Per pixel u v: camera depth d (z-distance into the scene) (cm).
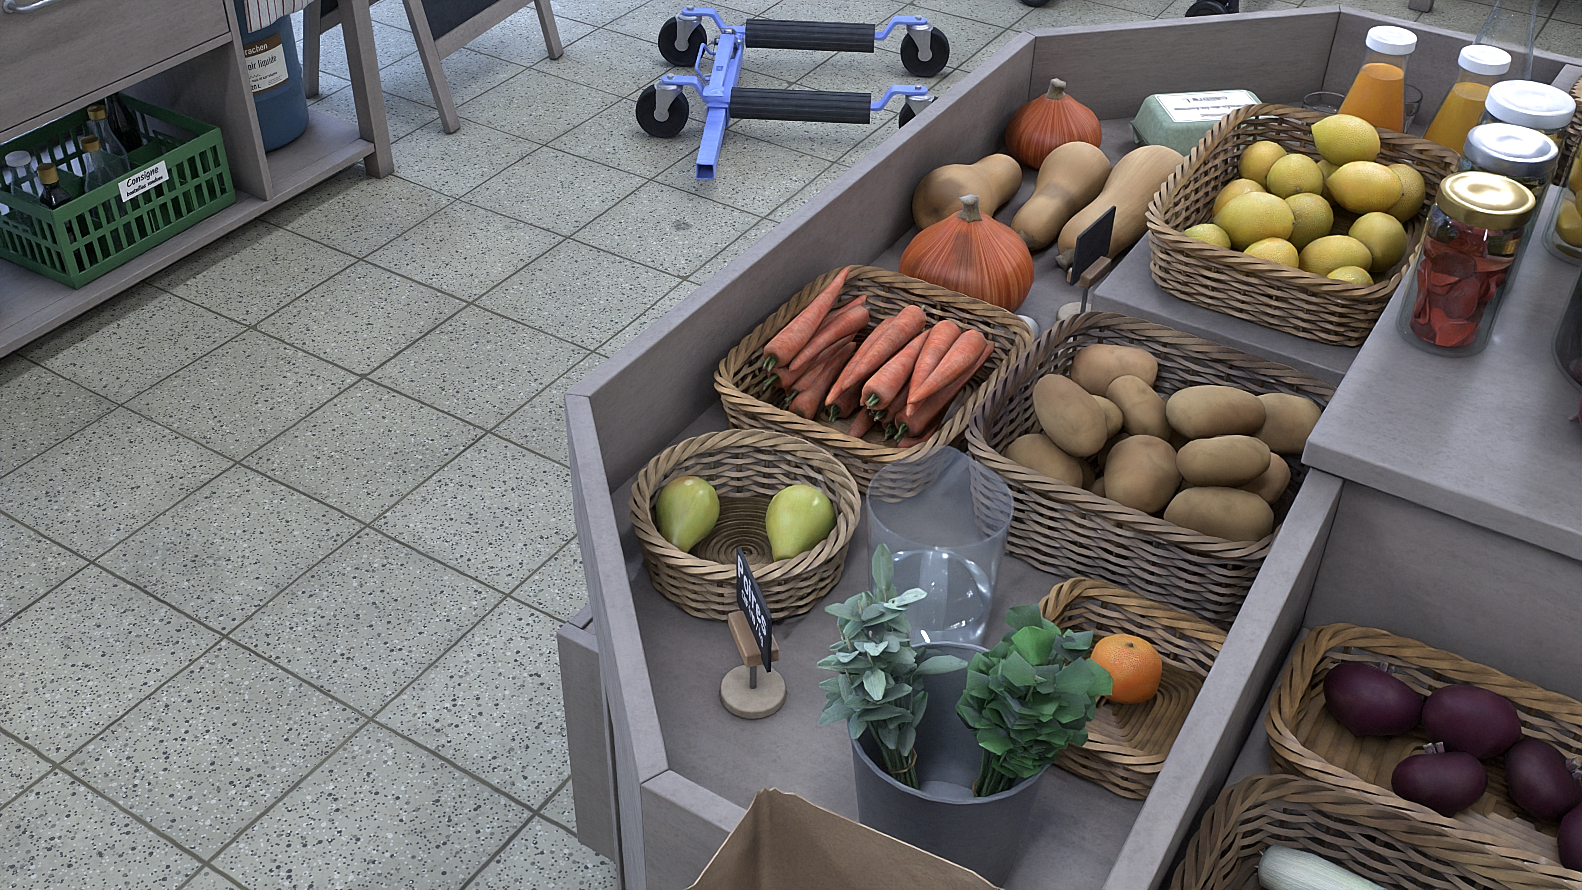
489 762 216.1
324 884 200.0
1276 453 144.6
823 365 160.5
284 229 328.9
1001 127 203.0
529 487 263.0
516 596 242.2
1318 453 112.9
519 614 239.1
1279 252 154.6
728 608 133.2
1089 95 209.5
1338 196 164.4
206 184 320.9
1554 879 99.1
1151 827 99.0
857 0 429.5
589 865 202.8
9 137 265.2
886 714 103.9
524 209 336.7
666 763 106.3
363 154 339.2
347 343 295.9
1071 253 178.3
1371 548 116.1
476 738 219.5
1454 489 108.6
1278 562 109.8
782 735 125.3
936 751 118.9
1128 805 120.2
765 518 138.6
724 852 85.4
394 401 281.6
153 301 306.5
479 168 351.0
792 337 153.2
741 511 146.2
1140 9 427.1
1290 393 147.4
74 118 313.9
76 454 268.5
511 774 214.5
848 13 422.4
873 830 85.9
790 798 87.9
